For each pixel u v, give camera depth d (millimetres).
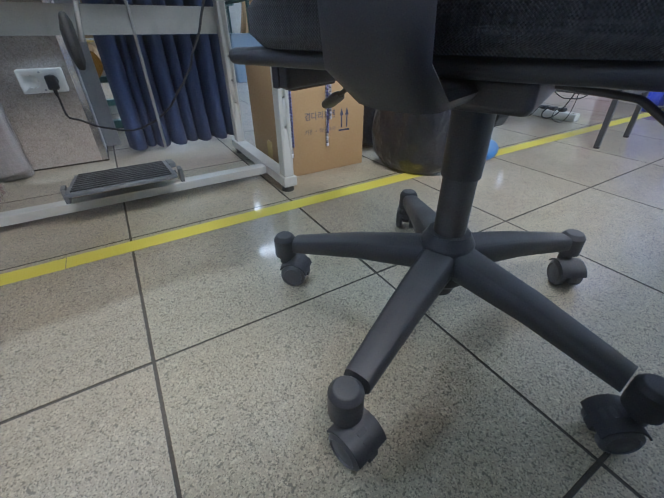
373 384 388
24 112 1178
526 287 470
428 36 188
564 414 455
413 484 386
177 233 867
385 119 1169
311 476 393
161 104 1431
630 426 385
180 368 521
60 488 385
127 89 1306
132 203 1022
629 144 1509
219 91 1523
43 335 579
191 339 570
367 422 392
